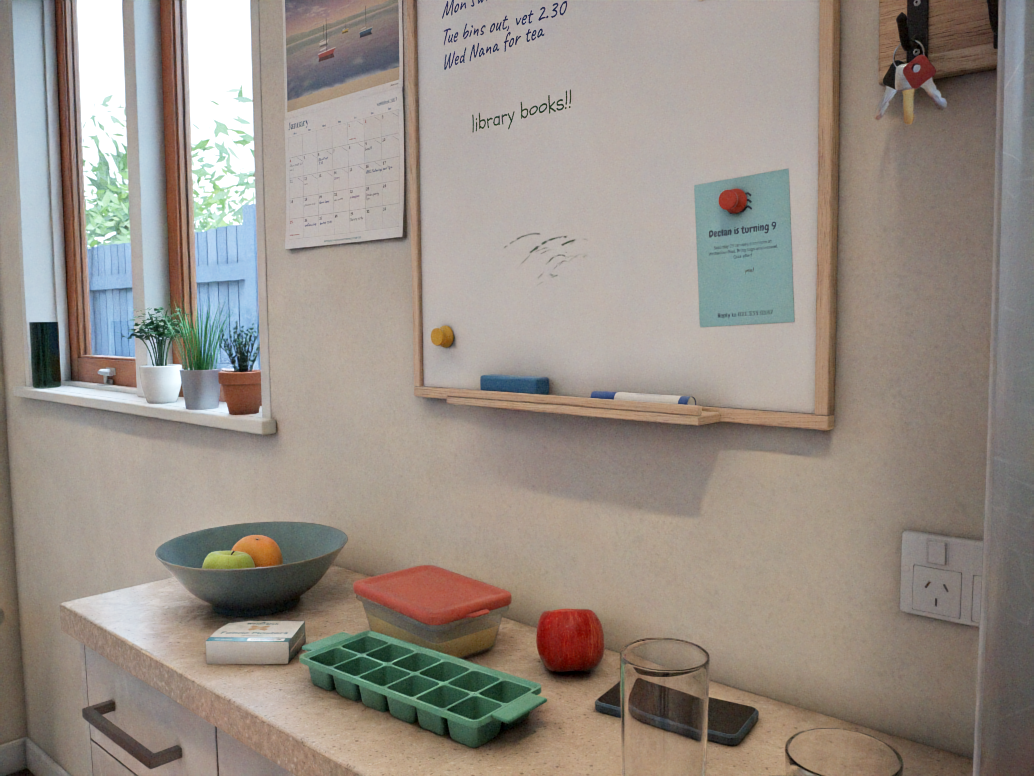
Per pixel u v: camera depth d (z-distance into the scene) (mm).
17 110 2267
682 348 948
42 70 2306
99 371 2153
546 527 1114
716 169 905
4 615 2246
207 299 5035
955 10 735
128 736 1083
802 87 837
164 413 1739
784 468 890
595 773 768
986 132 742
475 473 1194
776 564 903
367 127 1295
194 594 1166
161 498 1841
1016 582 89
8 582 2498
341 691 927
